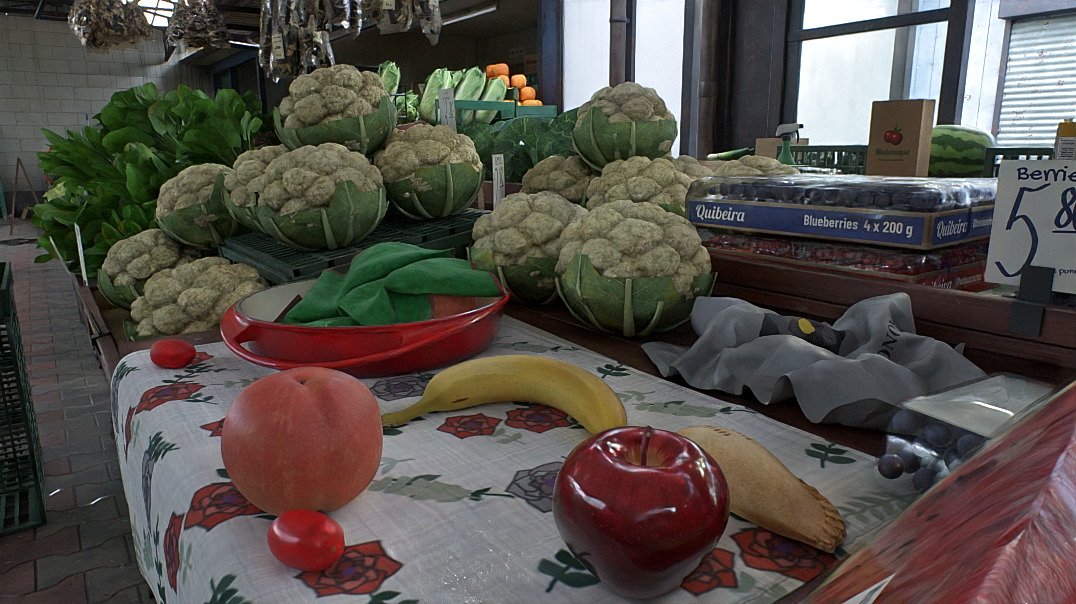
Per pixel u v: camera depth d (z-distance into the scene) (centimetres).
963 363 51.9
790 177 82.6
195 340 72.9
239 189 104.7
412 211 102.6
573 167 114.7
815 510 35.6
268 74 1271.5
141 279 115.0
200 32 446.4
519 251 82.1
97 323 100.1
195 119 162.9
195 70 1202.4
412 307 66.8
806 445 46.1
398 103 382.3
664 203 98.8
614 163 104.7
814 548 34.4
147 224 144.8
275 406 34.7
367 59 871.8
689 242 69.1
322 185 88.3
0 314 182.4
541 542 35.1
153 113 181.9
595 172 116.4
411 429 49.1
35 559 181.4
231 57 1088.5
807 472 42.3
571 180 113.7
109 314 125.4
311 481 34.9
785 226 75.6
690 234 69.7
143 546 54.1
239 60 1052.6
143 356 65.8
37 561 180.6
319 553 31.5
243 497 39.2
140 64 1154.6
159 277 86.0
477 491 40.0
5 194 1081.2
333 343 57.3
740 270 78.0
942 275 68.4
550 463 43.7
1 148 1068.7
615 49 386.1
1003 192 56.5
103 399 296.3
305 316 70.1
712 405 53.2
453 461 44.1
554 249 81.9
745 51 335.1
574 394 48.0
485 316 62.4
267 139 344.0
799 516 34.7
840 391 49.7
